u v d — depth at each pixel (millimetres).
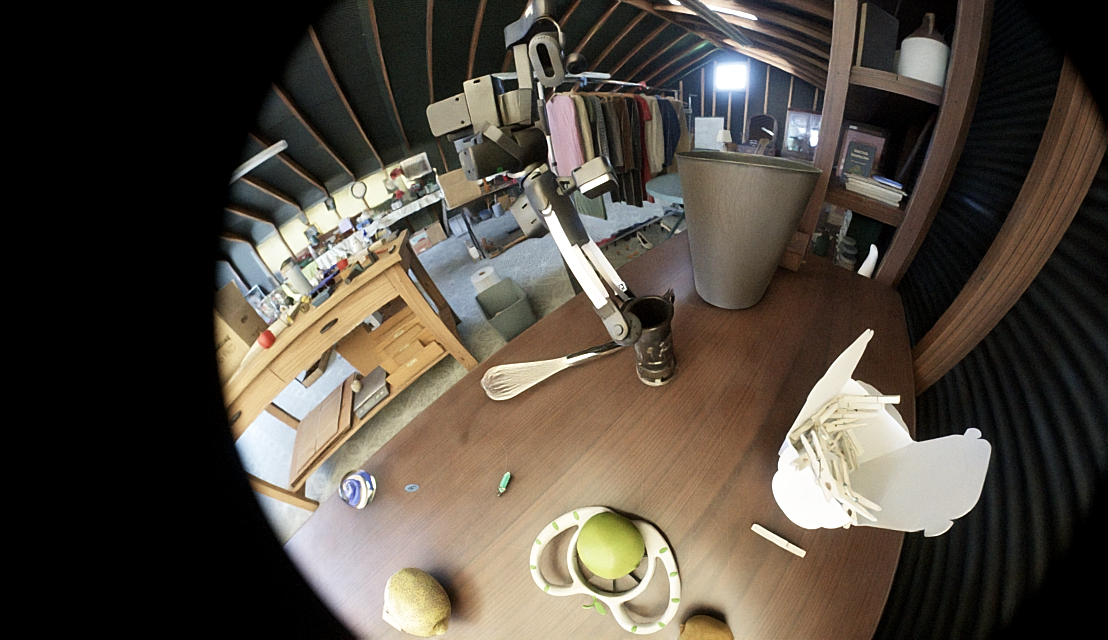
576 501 219
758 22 1612
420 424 253
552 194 225
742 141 5163
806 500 161
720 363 386
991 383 189
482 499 196
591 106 1154
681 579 156
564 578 145
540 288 1785
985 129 242
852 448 215
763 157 412
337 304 418
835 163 1421
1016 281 164
